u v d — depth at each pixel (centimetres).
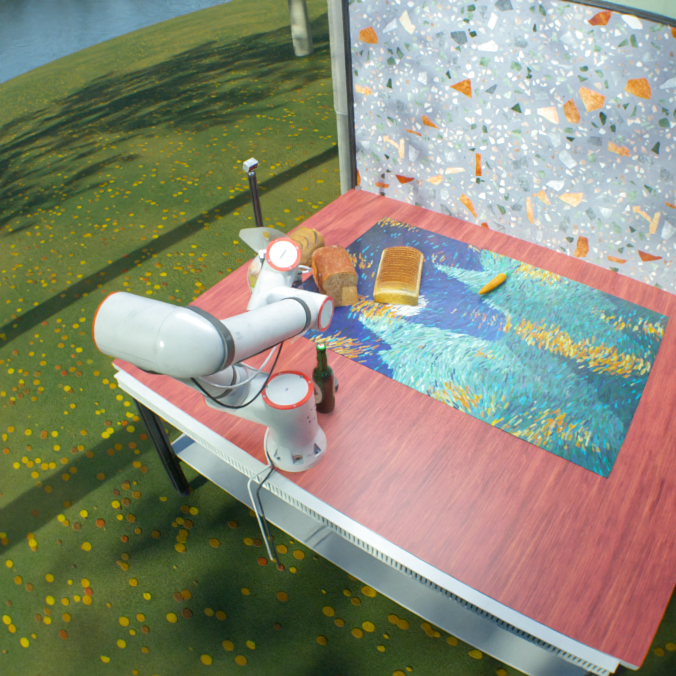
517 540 116.9
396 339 167.7
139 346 90.3
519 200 195.6
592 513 119.6
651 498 120.1
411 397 150.8
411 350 163.9
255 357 166.1
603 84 152.5
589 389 147.5
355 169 233.7
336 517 125.6
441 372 156.5
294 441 130.1
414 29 180.8
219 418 149.4
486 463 133.1
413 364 159.6
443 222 215.5
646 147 155.0
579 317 169.7
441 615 149.8
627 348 157.9
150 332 89.5
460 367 157.5
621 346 158.8
